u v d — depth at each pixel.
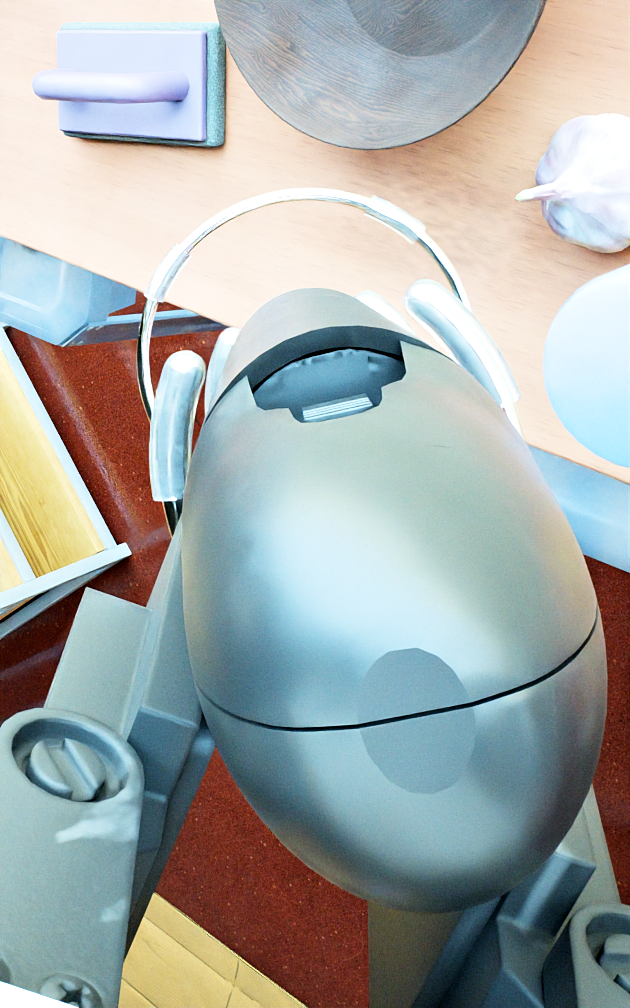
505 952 0.115
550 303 0.667
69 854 0.102
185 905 2.540
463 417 0.103
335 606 0.088
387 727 0.087
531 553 0.092
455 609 0.087
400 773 0.087
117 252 0.848
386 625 0.087
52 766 0.111
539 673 0.088
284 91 0.695
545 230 0.661
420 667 0.086
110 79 0.746
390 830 0.088
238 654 0.093
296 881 2.343
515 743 0.087
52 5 0.842
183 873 2.526
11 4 0.864
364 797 0.088
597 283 0.438
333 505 0.092
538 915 0.117
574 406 0.450
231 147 0.774
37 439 2.450
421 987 0.124
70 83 0.764
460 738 0.086
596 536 1.016
